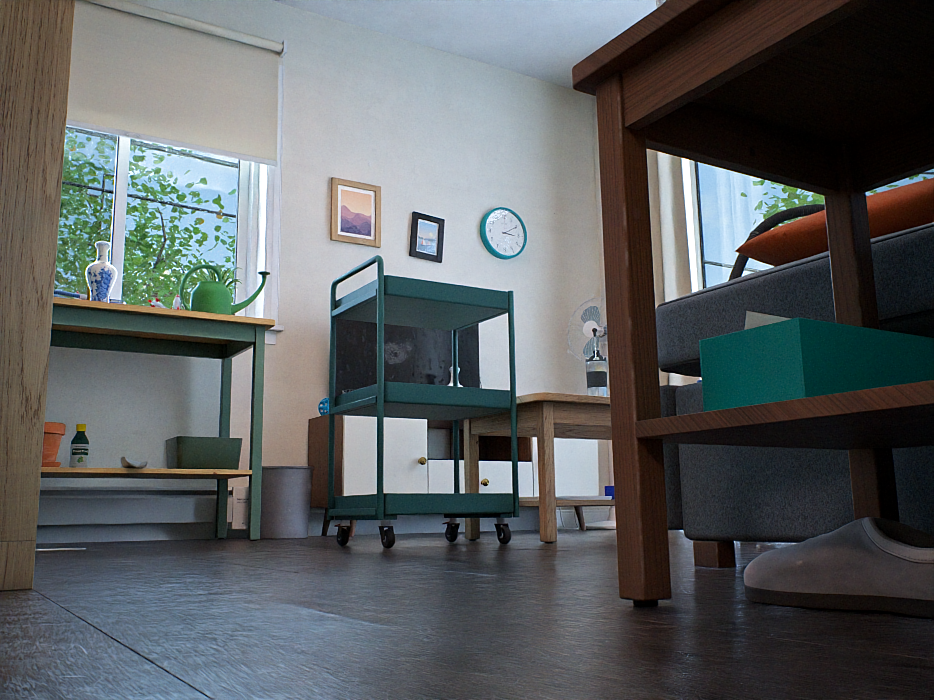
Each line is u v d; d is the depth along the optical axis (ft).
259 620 2.451
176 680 1.579
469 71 15.225
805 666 1.620
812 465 3.906
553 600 2.896
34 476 3.730
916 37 2.761
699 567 4.446
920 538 2.480
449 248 14.404
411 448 11.968
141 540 11.189
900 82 3.053
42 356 3.823
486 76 15.402
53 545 9.692
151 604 2.943
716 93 3.114
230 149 12.579
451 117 14.863
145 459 11.410
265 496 11.334
